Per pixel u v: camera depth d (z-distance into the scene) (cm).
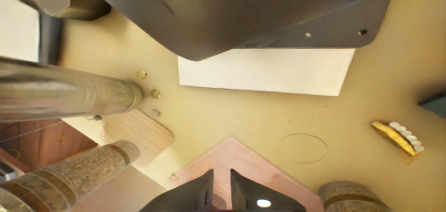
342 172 20.2
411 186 18.4
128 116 27.9
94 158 23.9
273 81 17.0
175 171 30.2
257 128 21.5
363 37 12.6
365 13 12.1
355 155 18.9
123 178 133.4
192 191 7.4
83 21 23.3
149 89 24.5
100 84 17.0
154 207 5.7
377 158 18.3
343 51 14.2
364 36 12.6
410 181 18.2
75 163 22.0
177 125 25.6
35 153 102.7
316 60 15.0
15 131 80.2
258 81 17.4
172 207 5.7
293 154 21.4
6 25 24.0
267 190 7.6
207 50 5.9
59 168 20.6
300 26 13.6
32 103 11.5
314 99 17.9
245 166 24.5
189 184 8.6
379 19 12.0
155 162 31.0
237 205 8.5
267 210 5.5
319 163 20.7
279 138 21.1
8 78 10.2
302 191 23.1
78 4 17.4
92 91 15.8
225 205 28.3
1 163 56.8
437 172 17.0
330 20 12.9
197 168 27.8
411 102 15.4
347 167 19.8
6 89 10.0
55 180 19.1
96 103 16.6
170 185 32.5
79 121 33.5
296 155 21.3
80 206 105.5
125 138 30.5
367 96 16.3
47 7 18.6
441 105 12.5
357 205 16.5
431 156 16.6
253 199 6.5
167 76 22.6
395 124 15.5
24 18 22.3
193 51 5.8
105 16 21.9
